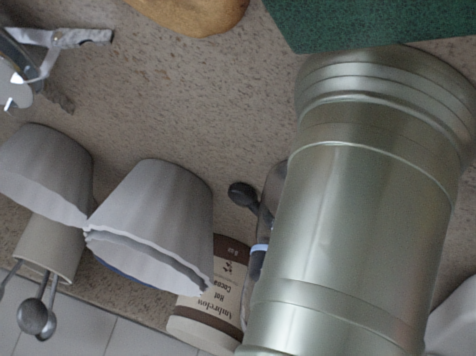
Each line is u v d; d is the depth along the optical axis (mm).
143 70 383
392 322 245
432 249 266
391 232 254
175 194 484
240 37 314
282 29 237
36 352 712
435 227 268
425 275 261
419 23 208
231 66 342
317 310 244
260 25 300
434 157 268
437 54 271
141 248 459
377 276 248
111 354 708
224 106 385
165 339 711
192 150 464
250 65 334
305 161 281
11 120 557
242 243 618
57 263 638
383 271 249
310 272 253
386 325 243
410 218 259
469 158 295
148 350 707
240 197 478
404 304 251
